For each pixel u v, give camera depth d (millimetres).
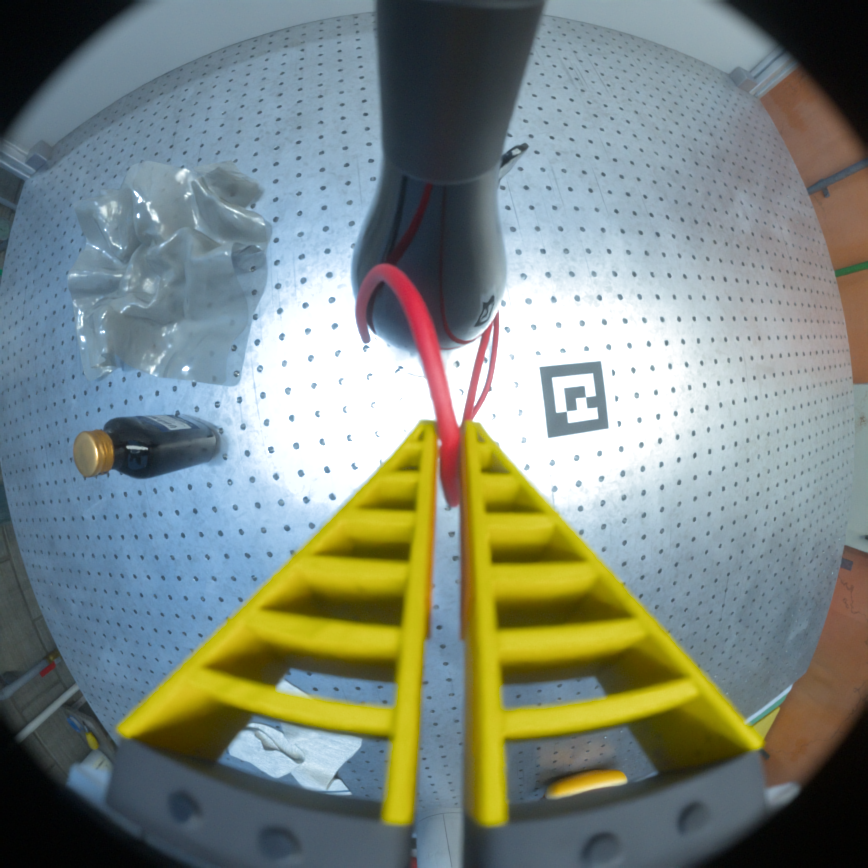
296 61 280
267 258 297
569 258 308
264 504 309
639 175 306
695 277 315
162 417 256
